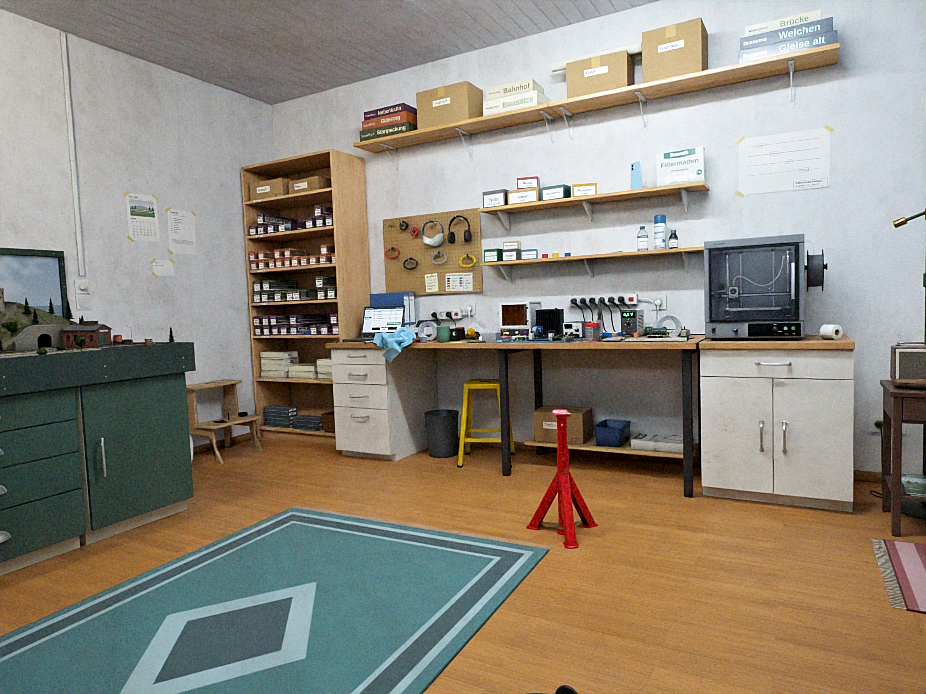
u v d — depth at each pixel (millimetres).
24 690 1606
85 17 3344
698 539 2443
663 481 3226
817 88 3072
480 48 3946
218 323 4435
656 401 3582
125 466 2722
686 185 3221
